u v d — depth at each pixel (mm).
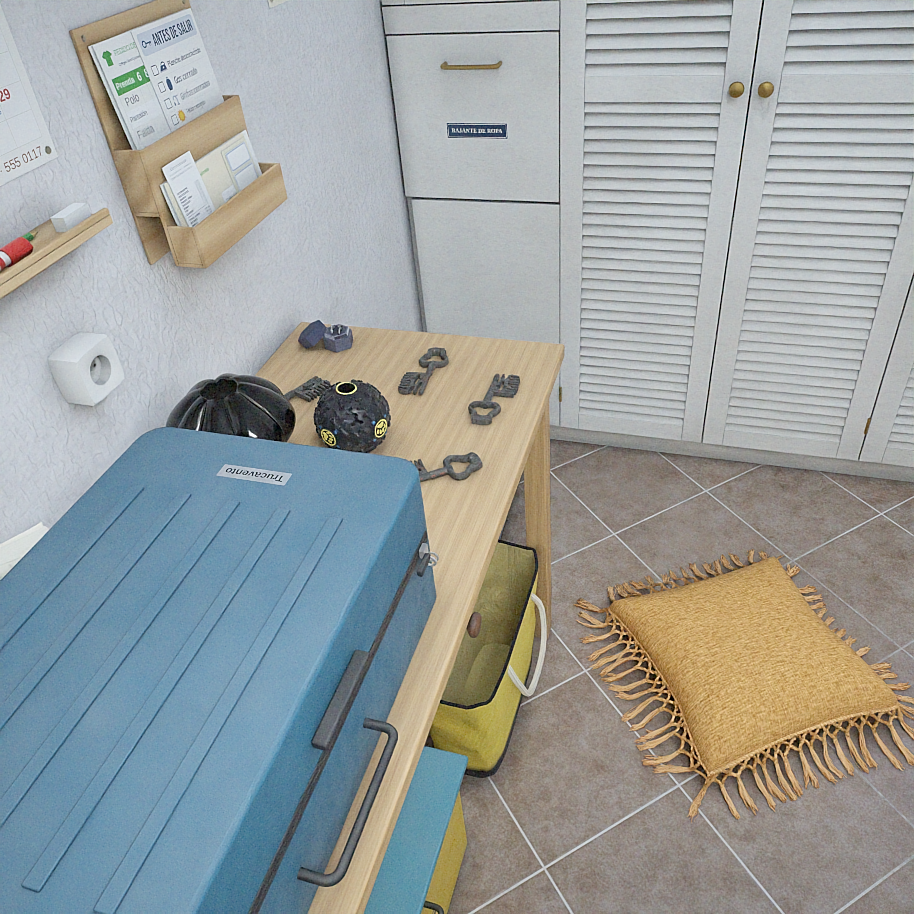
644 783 1602
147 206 1105
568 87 1793
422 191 2052
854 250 1840
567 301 2125
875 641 1819
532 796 1599
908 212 1747
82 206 958
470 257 2131
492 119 1887
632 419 2301
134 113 1071
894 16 1548
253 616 725
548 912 1430
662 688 1714
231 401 1132
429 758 1339
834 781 1574
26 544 880
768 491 2232
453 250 2133
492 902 1450
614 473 2344
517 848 1522
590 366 2243
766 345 2046
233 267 1377
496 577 1786
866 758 1602
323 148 1634
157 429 970
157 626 725
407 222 2128
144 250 1156
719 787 1583
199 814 582
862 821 1510
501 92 1842
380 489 849
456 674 1750
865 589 1937
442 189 2033
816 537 2083
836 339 1984
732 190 1827
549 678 1812
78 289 1043
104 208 973
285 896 666
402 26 1818
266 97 1411
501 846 1527
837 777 1580
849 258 1846
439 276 2195
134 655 701
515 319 2209
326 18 1581
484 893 1463
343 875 683
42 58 945
